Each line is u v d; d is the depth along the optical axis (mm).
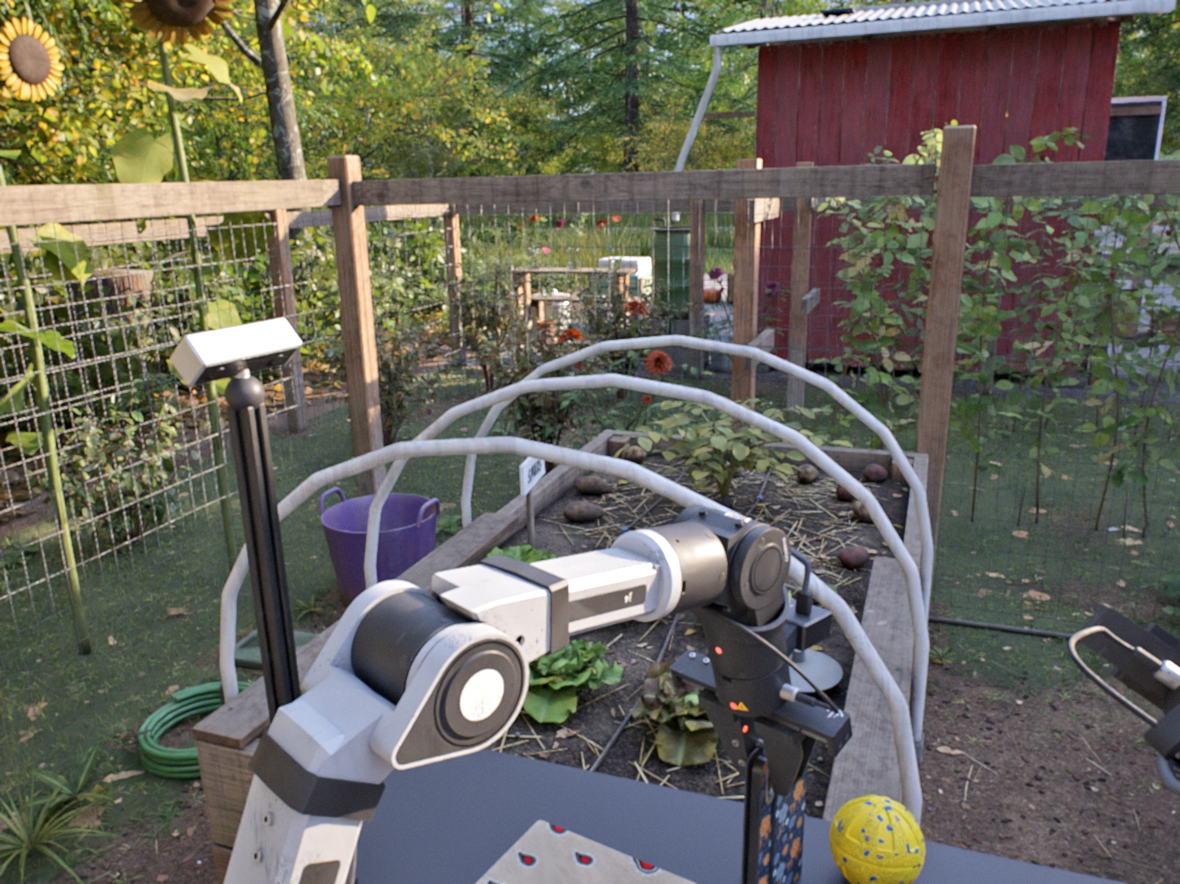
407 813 922
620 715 1517
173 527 3837
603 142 40659
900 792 1197
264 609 728
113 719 2454
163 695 2565
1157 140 5908
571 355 1971
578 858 854
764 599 640
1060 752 2224
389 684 464
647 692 1472
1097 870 1848
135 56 8659
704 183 2795
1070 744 2254
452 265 6807
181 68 8204
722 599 625
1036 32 5468
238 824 1396
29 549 3580
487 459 4671
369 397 3425
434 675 438
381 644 474
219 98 9175
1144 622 2842
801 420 5256
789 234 6275
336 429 5314
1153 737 402
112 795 2049
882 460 2714
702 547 598
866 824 783
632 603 560
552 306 7723
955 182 2532
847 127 5968
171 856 1949
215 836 1427
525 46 34952
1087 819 1993
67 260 2549
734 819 902
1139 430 4904
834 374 6047
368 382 3411
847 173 2646
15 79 2245
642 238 16005
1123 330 3242
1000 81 5600
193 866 1919
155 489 3671
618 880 826
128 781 2196
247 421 677
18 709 2507
